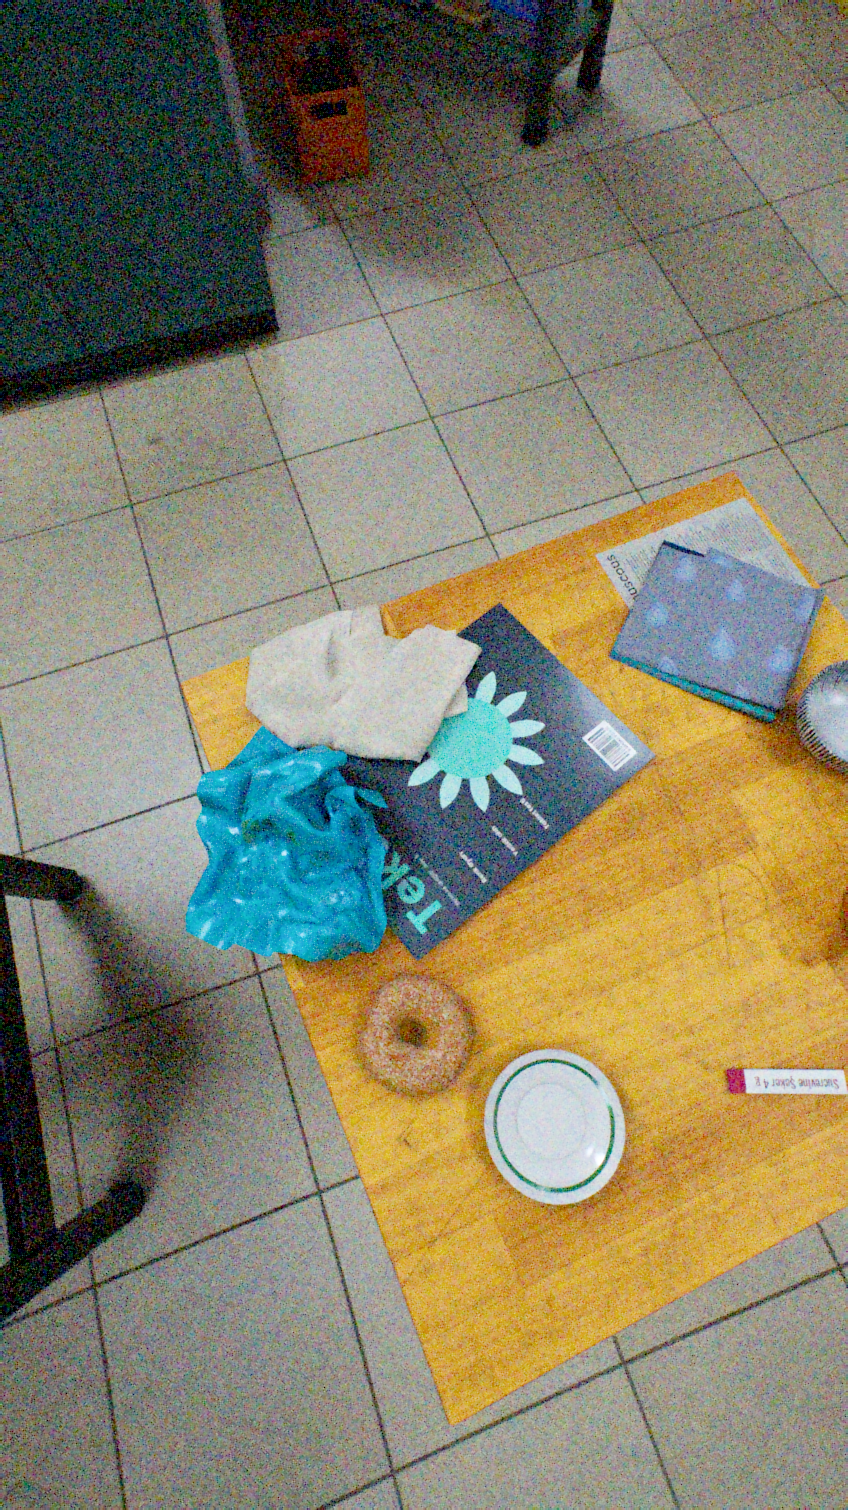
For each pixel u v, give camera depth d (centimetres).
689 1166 46.6
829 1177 46.4
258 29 212.5
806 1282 106.5
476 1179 46.5
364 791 50.5
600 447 160.0
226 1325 105.1
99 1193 111.0
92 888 127.2
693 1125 47.5
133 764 135.2
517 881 53.1
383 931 51.0
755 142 193.7
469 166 192.4
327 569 149.5
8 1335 105.2
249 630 144.8
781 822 54.4
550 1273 44.7
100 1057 117.6
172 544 152.1
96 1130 113.9
